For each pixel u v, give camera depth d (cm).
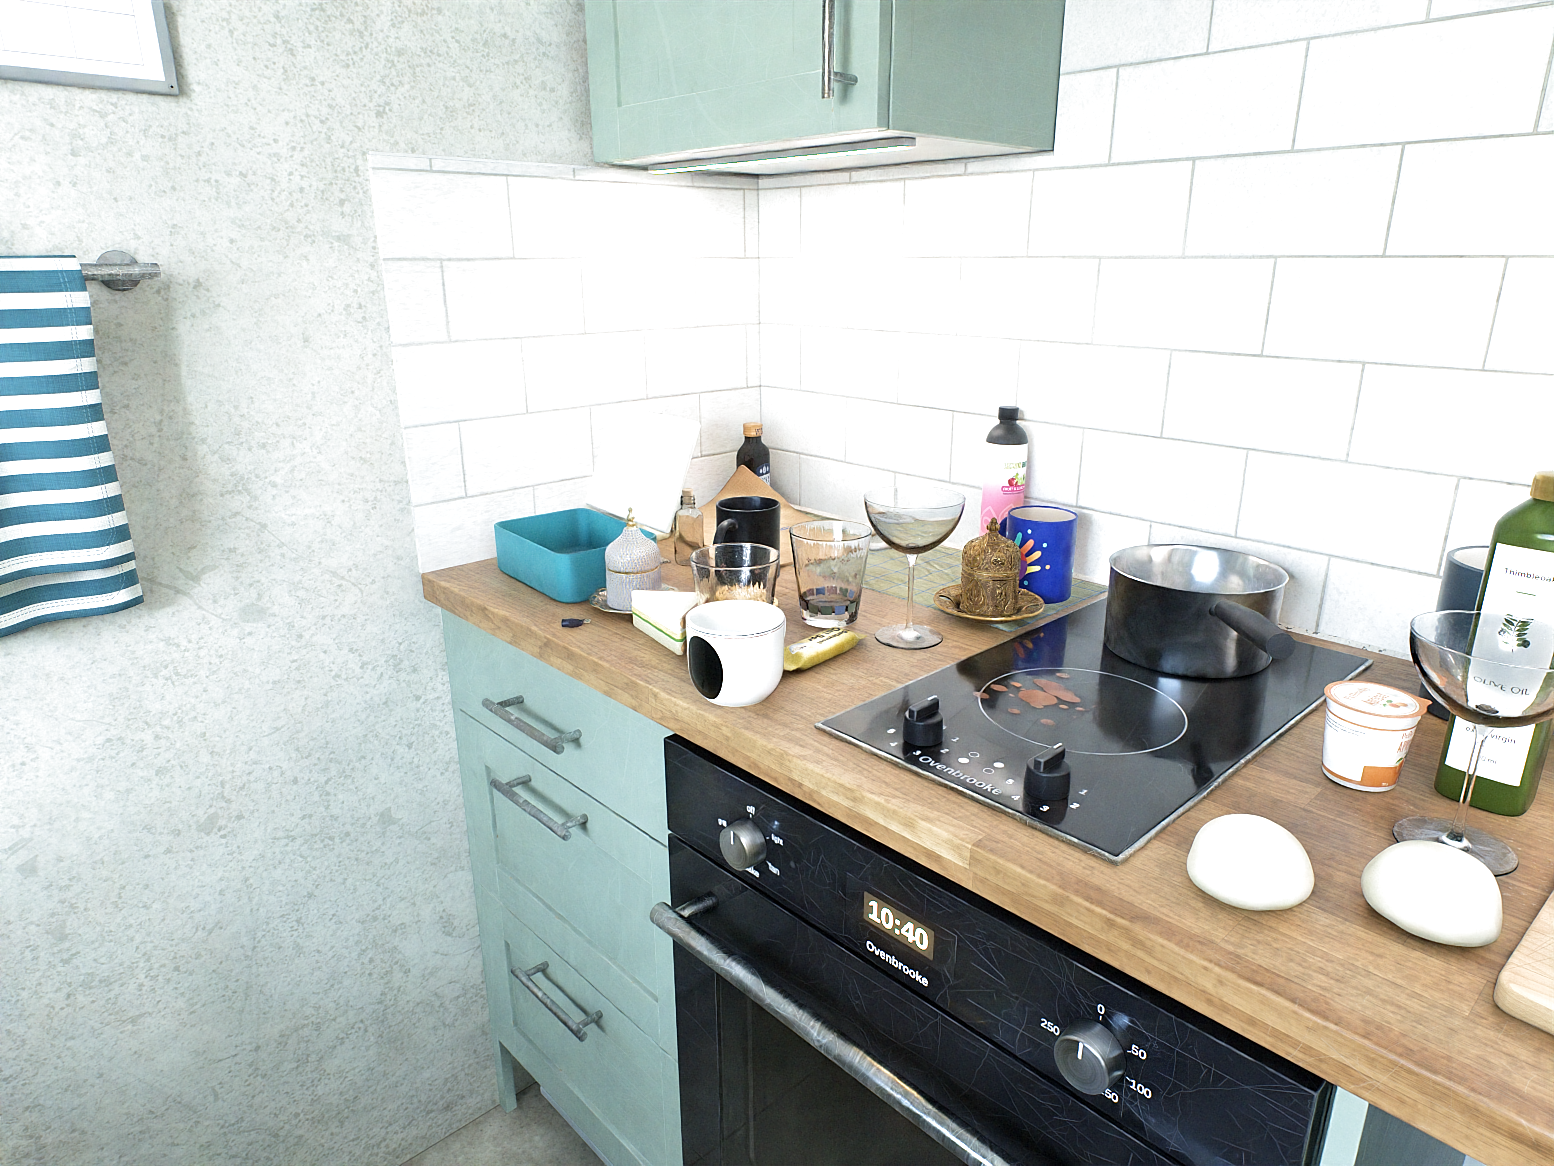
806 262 149.9
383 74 113.8
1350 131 95.2
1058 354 122.9
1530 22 84.0
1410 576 100.0
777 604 112.8
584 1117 136.3
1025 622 111.8
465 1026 153.0
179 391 107.1
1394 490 99.3
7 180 93.5
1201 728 85.5
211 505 111.9
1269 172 101.1
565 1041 137.2
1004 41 107.1
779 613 92.7
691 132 116.4
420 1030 147.5
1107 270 115.9
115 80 96.6
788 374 158.0
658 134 120.7
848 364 148.3
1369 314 97.5
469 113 121.5
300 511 118.6
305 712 124.6
